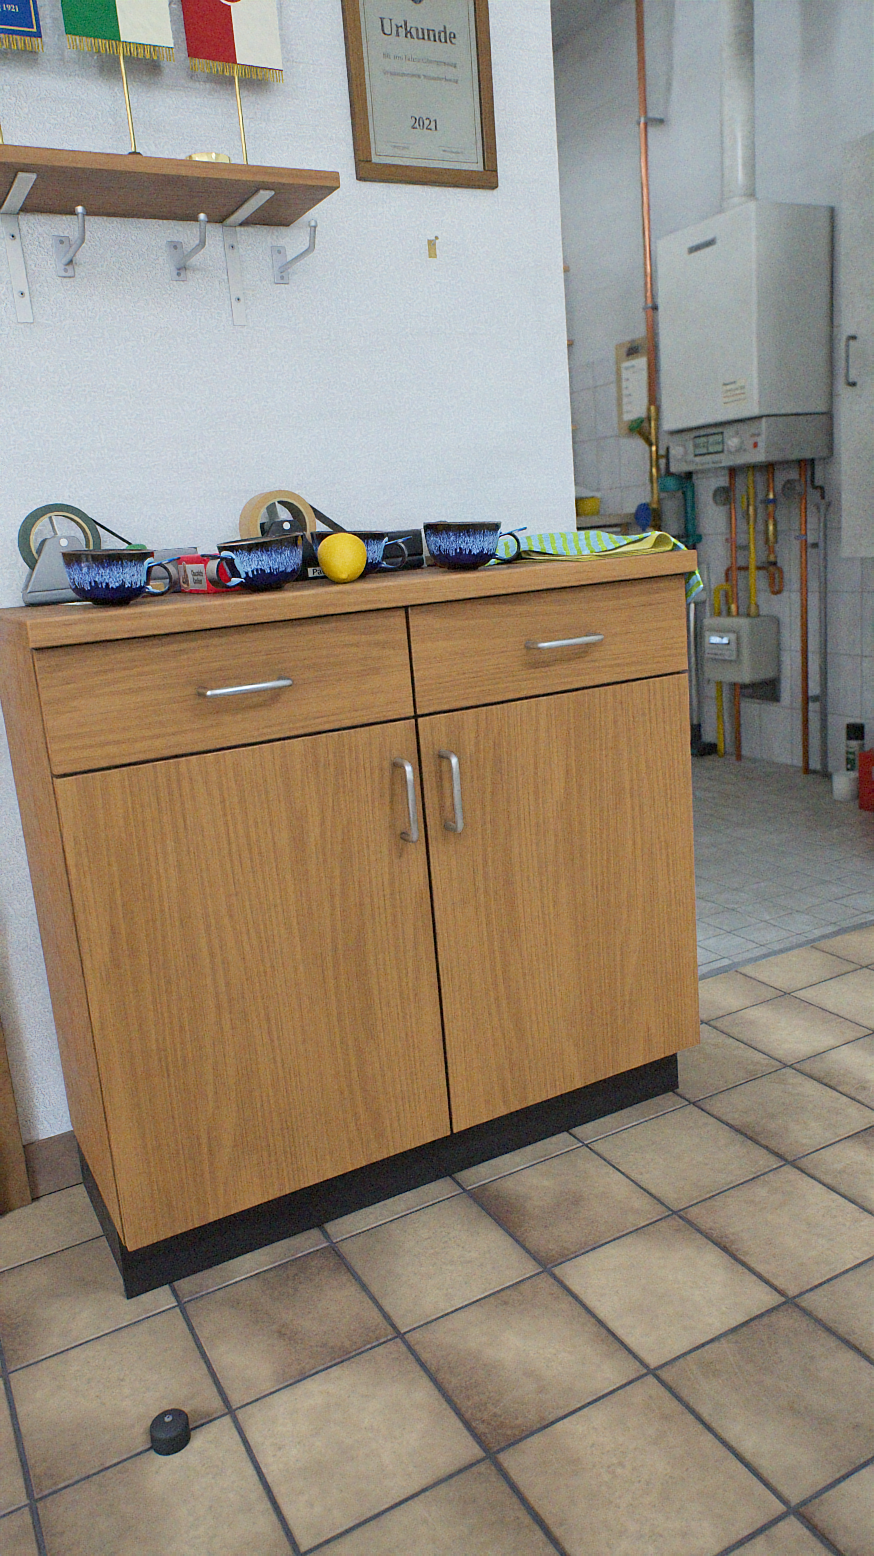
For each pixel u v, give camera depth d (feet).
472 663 4.704
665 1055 5.568
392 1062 4.819
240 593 4.491
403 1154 5.155
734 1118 5.597
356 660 4.451
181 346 5.141
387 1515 3.528
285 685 4.200
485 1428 3.826
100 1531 3.563
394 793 4.623
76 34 4.448
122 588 4.175
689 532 13.350
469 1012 4.969
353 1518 3.528
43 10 4.685
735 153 11.171
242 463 5.354
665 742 5.264
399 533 5.449
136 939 4.201
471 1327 4.302
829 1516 3.407
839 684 12.028
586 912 5.196
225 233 5.142
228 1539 3.494
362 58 5.275
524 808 4.942
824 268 11.134
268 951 4.464
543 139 5.843
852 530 10.632
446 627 4.620
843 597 11.781
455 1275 4.603
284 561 4.378
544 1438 3.766
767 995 6.946
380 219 5.494
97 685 3.992
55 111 4.759
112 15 4.498
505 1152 5.434
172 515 5.236
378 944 4.697
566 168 14.607
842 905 8.349
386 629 4.493
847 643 11.838
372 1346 4.256
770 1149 5.314
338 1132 4.745
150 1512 3.615
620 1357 4.093
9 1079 5.228
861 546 10.572
